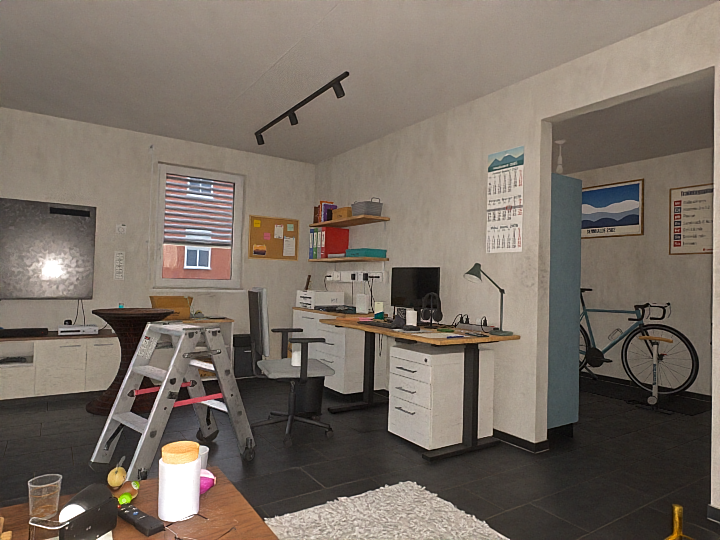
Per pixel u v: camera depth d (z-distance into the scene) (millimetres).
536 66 2884
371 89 3305
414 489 2316
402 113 3760
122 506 1233
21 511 1225
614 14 2311
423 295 3527
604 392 4588
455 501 2223
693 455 2932
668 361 4650
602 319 5221
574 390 3229
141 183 4466
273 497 2210
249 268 5054
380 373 4164
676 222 4627
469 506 2177
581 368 5005
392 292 3827
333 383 4094
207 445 2862
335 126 4128
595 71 2669
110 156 4321
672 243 4650
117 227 4332
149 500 1305
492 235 3242
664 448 3045
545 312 2972
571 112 2828
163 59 2935
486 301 3269
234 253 5045
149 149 4501
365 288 4532
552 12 2309
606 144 4422
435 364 2837
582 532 1976
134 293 4426
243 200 5105
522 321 3014
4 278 3822
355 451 2833
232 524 1191
